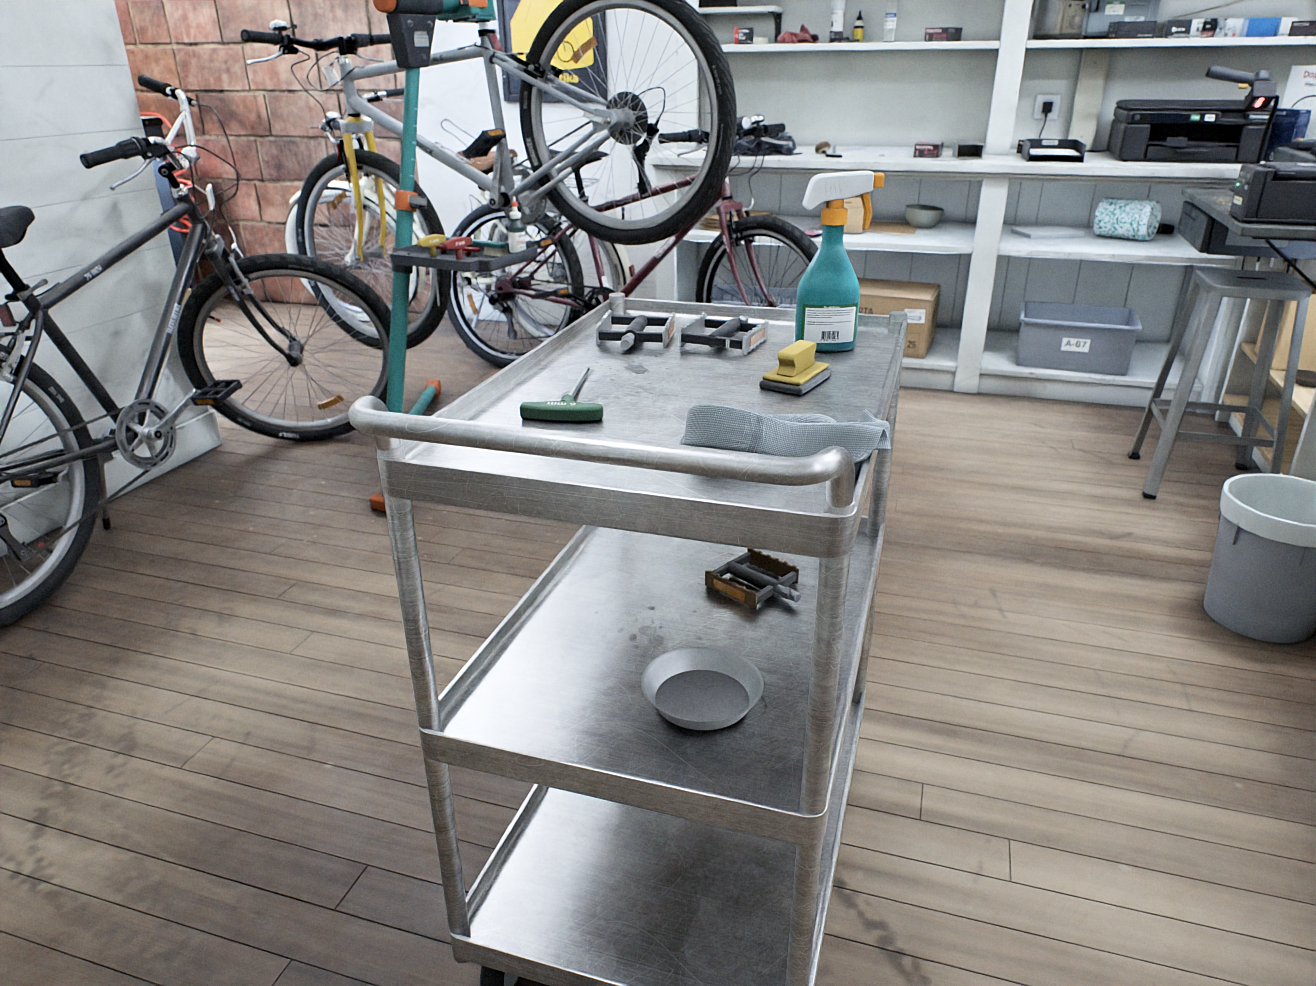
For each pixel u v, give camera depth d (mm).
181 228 4481
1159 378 2727
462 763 987
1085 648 1954
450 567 2291
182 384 2870
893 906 1365
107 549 2392
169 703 1815
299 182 4501
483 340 3776
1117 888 1391
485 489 825
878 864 1437
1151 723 1733
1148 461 2848
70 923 1352
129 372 2677
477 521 2519
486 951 1115
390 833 1503
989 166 3075
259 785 1606
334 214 4504
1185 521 2480
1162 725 1728
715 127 2341
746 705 1040
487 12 2498
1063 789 1580
